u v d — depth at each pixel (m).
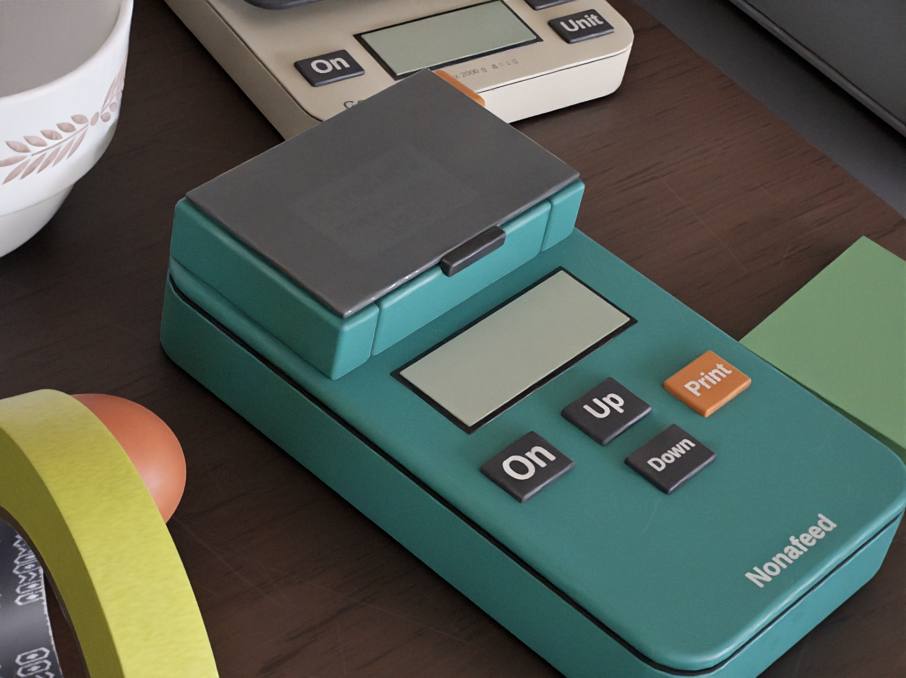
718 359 0.702
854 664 0.675
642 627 0.625
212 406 0.704
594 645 0.637
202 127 0.795
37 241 0.742
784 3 0.907
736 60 0.910
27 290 0.725
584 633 0.637
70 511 0.499
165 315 0.707
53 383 0.699
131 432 0.632
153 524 0.503
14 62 0.757
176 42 0.825
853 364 0.756
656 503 0.658
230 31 0.804
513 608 0.653
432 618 0.660
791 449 0.683
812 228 0.812
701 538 0.652
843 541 0.660
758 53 0.915
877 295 0.782
